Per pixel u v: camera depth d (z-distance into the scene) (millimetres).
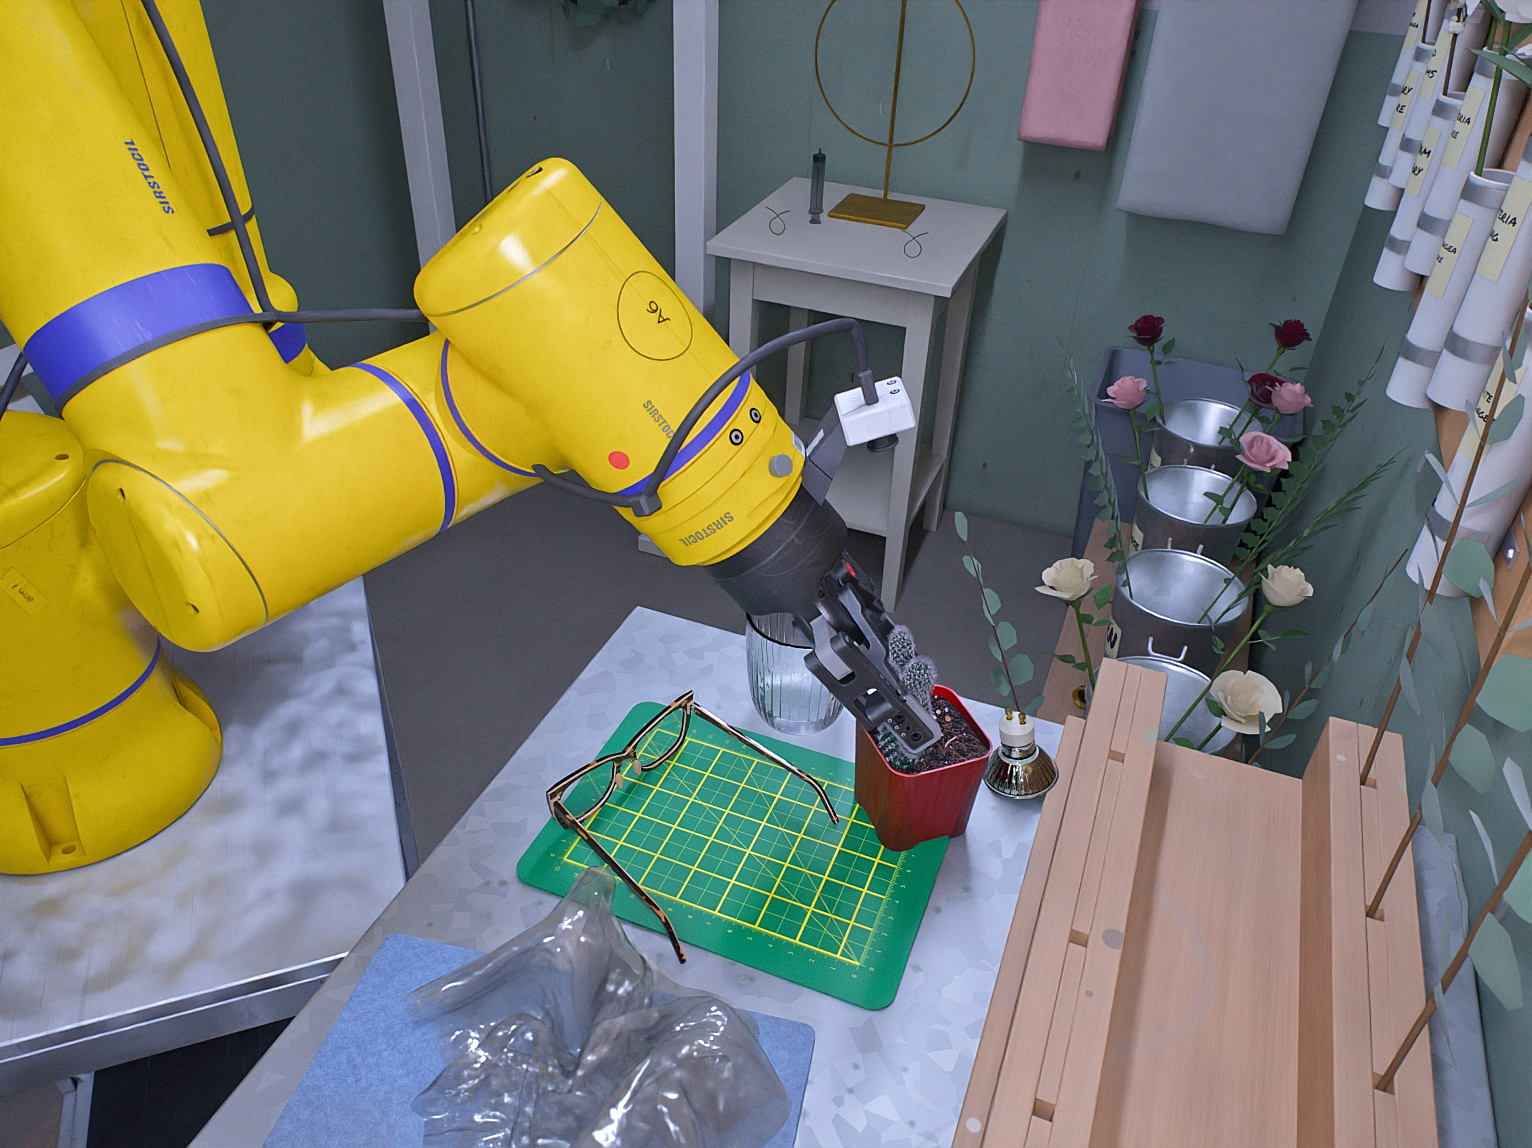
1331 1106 525
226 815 868
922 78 2253
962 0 2152
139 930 782
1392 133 1483
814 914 676
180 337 506
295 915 797
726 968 646
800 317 2508
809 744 796
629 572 2496
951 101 2256
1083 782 682
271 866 831
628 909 673
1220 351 2319
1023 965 644
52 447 749
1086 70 2003
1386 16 1923
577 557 2535
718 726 758
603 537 2603
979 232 2176
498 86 2605
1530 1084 590
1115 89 2003
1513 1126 597
